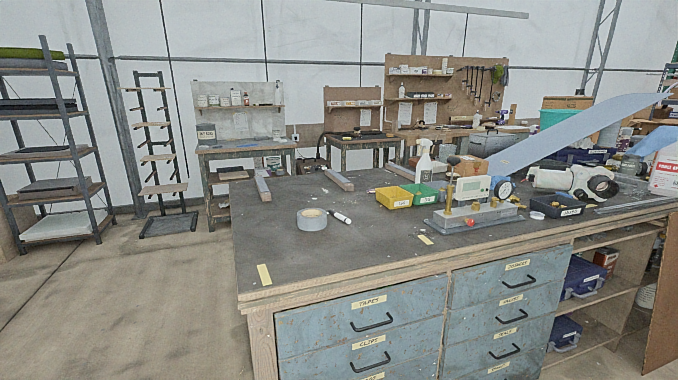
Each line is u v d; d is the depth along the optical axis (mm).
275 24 3749
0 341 1839
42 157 2660
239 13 3587
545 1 4983
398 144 3700
